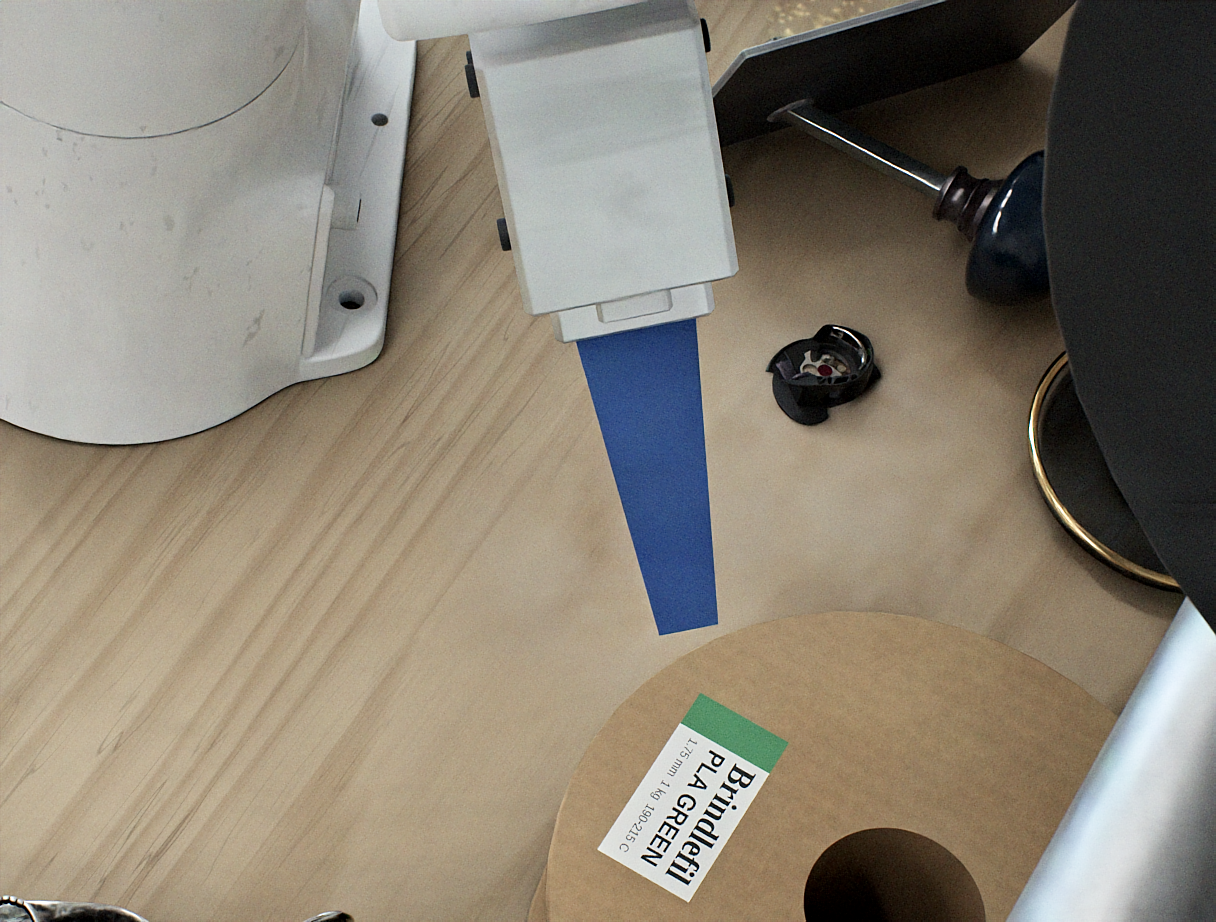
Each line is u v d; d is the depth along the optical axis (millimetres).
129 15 890
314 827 978
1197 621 369
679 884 910
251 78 940
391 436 1061
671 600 651
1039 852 932
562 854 911
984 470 1086
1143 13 294
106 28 894
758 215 1134
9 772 974
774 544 1058
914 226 1141
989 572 1063
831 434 1086
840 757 941
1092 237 320
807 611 1045
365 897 967
